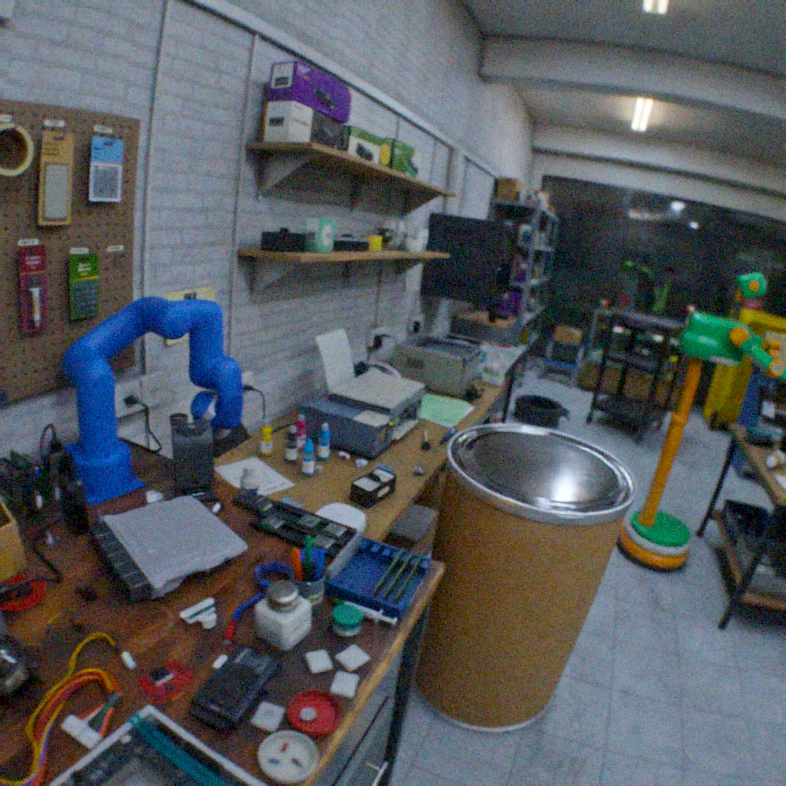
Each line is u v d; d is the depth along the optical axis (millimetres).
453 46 2605
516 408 4421
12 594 555
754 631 1921
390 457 1684
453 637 1412
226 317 1494
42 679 490
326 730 519
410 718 1490
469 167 3406
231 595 733
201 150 1211
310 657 632
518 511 1199
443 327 3686
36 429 956
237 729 505
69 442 1048
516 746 1401
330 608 741
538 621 1288
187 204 1225
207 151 1232
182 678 563
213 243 1358
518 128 4621
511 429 1663
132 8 861
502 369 2976
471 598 1340
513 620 1294
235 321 1539
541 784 1259
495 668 1360
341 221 1989
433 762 1330
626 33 2519
